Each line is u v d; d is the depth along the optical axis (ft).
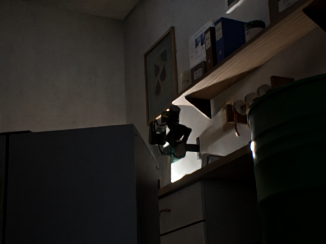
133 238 5.906
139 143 6.540
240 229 8.921
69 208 6.087
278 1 9.096
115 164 6.165
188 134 10.197
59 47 15.551
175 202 9.521
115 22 16.539
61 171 6.220
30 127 14.544
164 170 10.491
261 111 6.022
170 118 10.332
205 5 12.488
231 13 11.524
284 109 5.732
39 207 6.133
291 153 5.580
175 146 9.916
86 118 15.261
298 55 9.563
